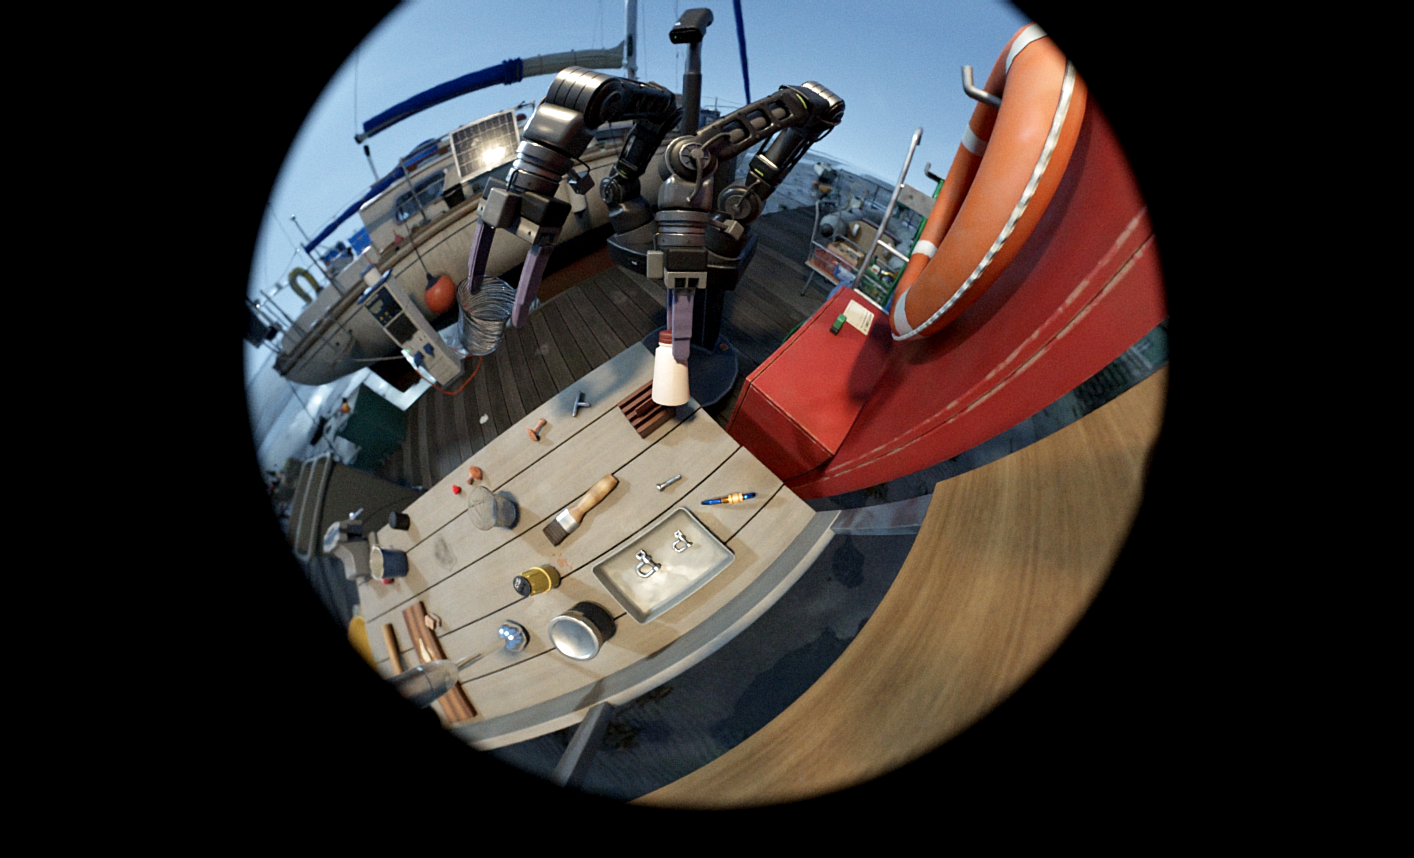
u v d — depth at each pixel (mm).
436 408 1107
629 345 1663
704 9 158
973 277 118
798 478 594
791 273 2362
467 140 646
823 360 607
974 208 95
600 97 119
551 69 1035
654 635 192
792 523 347
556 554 271
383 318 571
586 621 158
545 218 168
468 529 238
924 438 191
